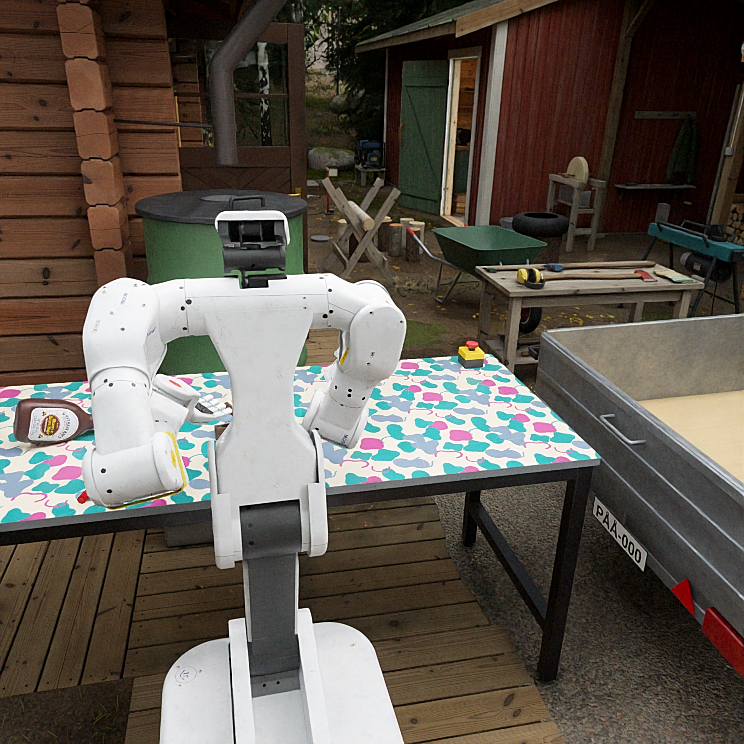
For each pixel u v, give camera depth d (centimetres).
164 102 259.4
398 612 231.0
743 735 190.4
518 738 187.3
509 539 269.0
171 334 116.6
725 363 266.5
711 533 160.5
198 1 457.2
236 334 118.0
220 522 125.3
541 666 203.4
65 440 172.6
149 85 256.9
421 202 965.9
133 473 98.6
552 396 238.7
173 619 226.0
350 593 240.1
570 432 184.3
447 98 882.8
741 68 791.4
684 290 390.3
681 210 848.4
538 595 208.7
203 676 158.1
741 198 787.7
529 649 216.8
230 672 174.8
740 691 204.1
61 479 157.3
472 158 808.3
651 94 781.2
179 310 114.7
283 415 124.4
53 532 146.3
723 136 820.5
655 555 190.0
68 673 204.9
